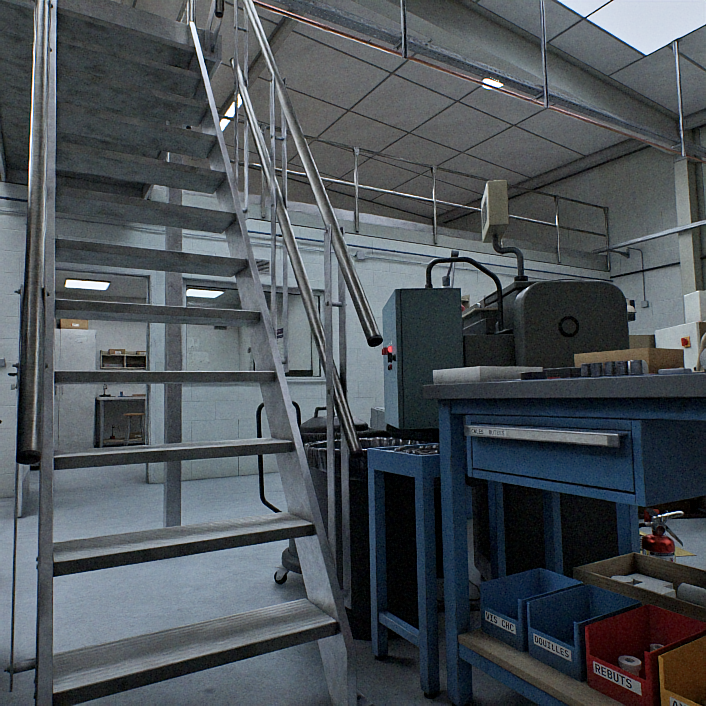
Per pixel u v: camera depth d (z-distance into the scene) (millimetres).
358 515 1883
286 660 1751
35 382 1112
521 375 1309
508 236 11449
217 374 1806
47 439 1439
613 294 2125
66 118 2364
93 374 1622
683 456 1090
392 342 2277
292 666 1711
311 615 1532
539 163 9771
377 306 6960
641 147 8558
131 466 6905
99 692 1189
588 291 2120
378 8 5488
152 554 1397
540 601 1362
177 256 2055
